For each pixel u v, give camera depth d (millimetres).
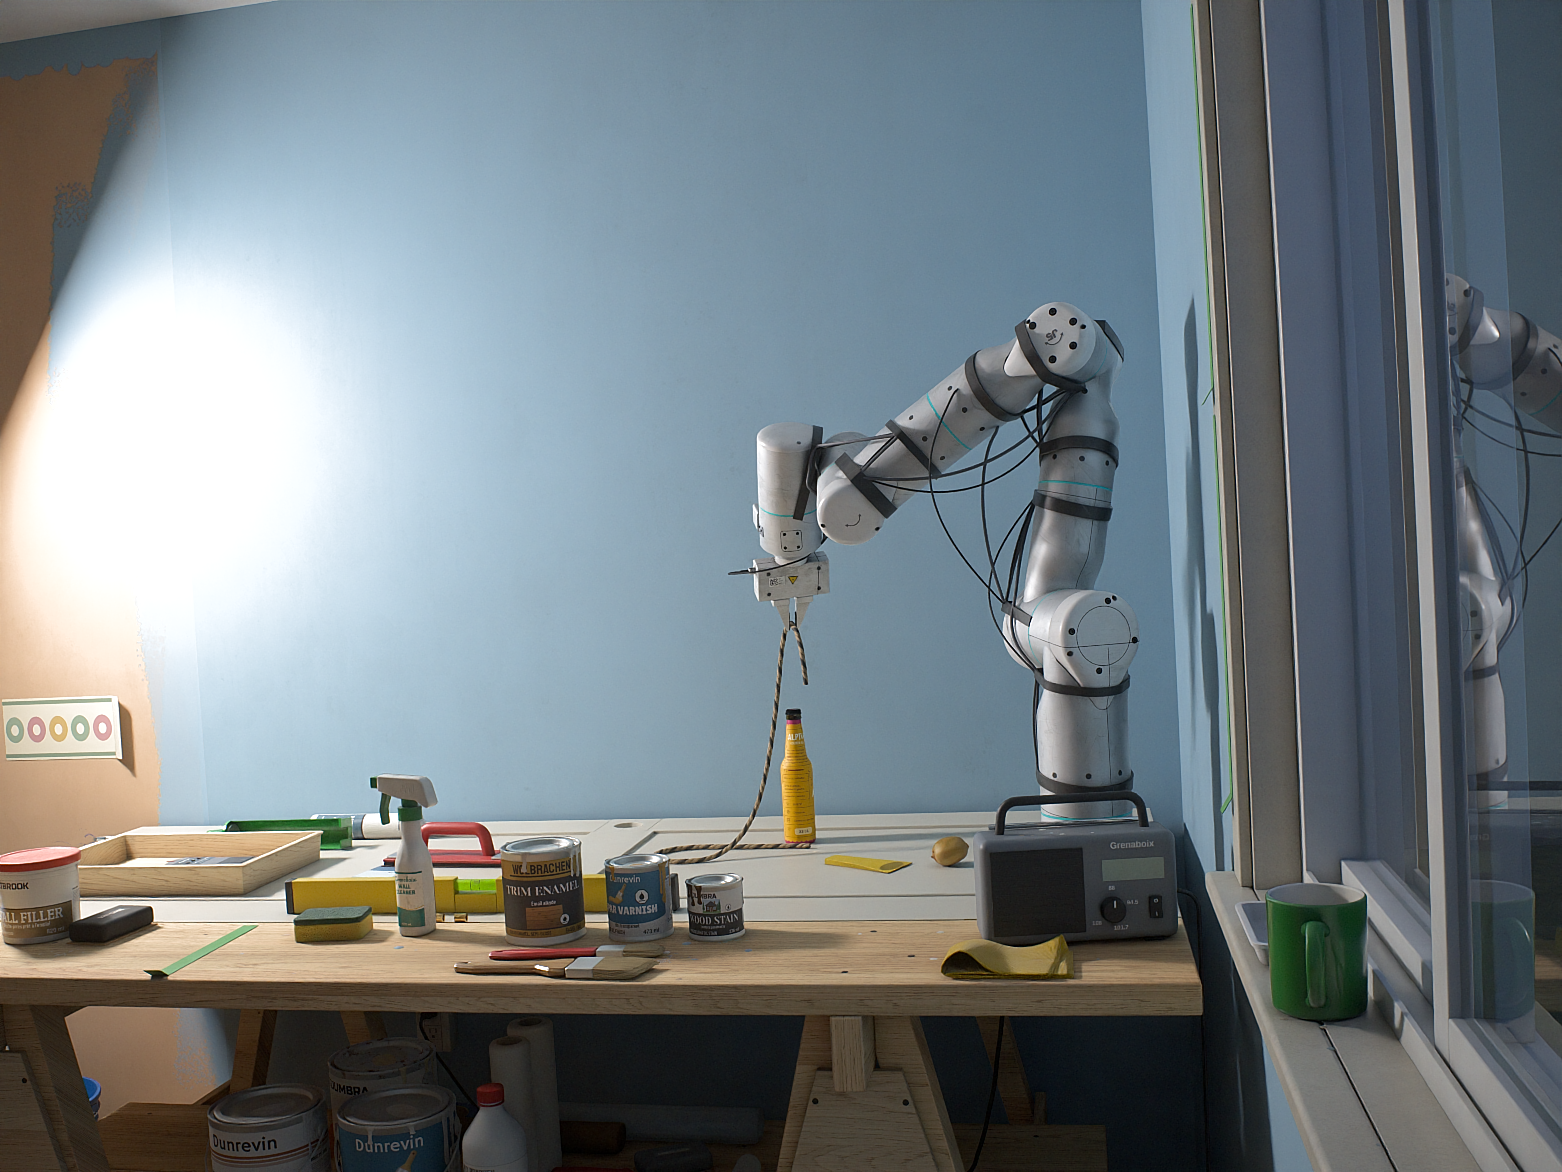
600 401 2872
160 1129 2607
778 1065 2858
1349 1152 949
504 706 2933
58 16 2963
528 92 2875
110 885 2425
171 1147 2522
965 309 2736
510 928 1986
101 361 3069
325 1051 3036
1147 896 1820
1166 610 2690
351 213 2953
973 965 1756
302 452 2992
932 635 2771
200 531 3042
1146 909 1820
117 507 3075
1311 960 1160
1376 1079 1068
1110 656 1996
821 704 2815
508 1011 1808
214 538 3036
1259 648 1623
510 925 1985
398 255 2938
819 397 2793
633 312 2853
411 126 2922
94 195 3058
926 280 2747
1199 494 2063
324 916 2058
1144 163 2666
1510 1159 863
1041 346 2047
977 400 2101
